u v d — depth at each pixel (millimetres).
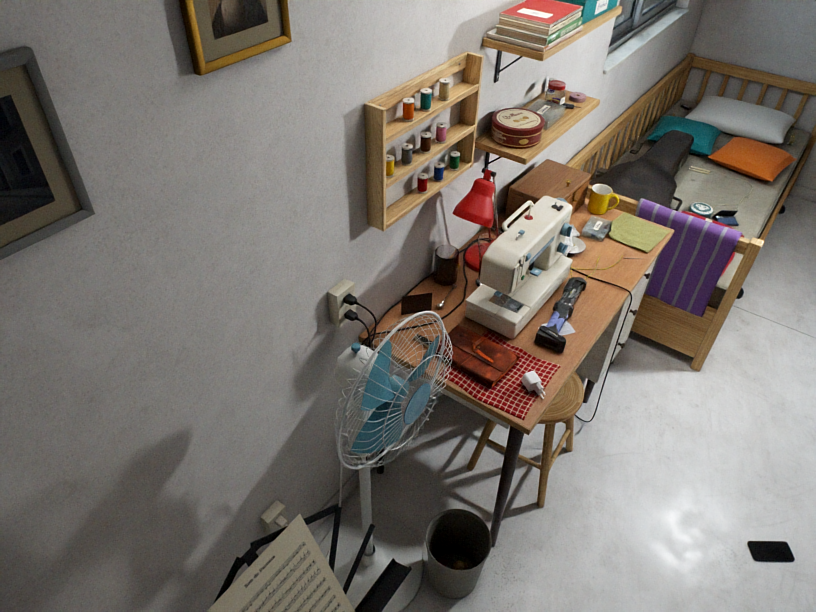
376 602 1205
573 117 2146
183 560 1631
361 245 1712
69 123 914
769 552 2195
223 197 1222
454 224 2150
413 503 2314
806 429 2622
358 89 1425
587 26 1886
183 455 1451
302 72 1258
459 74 1765
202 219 1201
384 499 2324
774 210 3285
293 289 1537
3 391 1005
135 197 1058
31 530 1171
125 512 1367
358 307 1840
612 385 2780
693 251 2544
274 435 1748
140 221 1086
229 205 1244
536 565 2147
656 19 3328
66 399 1113
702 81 4038
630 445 2537
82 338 1087
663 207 2554
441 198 1989
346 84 1384
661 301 2780
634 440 2556
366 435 1418
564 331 1943
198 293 1274
